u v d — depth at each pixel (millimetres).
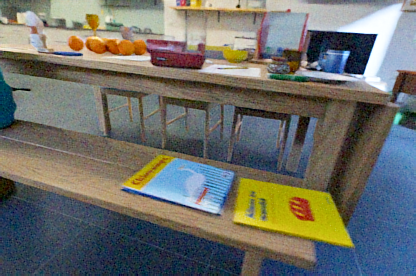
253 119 2745
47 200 1207
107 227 1066
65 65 992
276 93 753
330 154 755
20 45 1310
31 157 749
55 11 4642
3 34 4885
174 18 3942
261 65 1148
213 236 511
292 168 1644
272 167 1694
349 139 852
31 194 1242
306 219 552
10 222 1055
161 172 699
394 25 3048
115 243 987
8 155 751
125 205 568
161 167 726
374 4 3029
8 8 4618
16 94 3067
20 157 744
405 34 3048
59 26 4041
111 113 2597
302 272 919
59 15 4649
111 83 951
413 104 3325
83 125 2208
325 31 3141
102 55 1067
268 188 661
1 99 898
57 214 1120
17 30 4355
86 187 623
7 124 946
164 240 1019
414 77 1347
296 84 659
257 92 772
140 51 1185
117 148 848
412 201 1417
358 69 3192
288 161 1634
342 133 717
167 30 4064
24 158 740
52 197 1231
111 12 4262
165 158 782
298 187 691
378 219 1242
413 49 3082
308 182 820
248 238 497
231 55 1120
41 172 674
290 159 1621
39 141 859
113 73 928
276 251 473
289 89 670
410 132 2690
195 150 1869
